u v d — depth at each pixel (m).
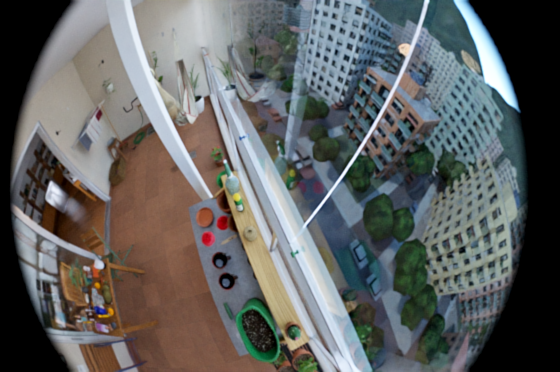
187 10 1.367
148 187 2.080
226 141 2.387
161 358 0.927
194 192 2.076
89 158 1.377
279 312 0.640
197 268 1.618
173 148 0.760
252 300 0.706
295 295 1.450
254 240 0.810
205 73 2.626
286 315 0.632
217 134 2.598
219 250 0.949
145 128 2.755
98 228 1.624
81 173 1.149
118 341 0.641
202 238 0.952
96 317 0.498
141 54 0.328
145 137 2.626
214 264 0.872
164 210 1.925
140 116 2.462
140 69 0.357
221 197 1.032
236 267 0.906
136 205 1.921
